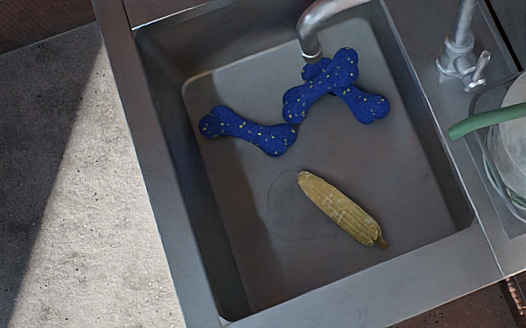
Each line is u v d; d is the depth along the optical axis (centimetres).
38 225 179.2
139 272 175.1
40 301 173.4
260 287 109.8
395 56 108.7
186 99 119.6
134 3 99.8
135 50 97.6
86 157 184.4
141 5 99.6
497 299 171.5
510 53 94.0
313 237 112.1
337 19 121.6
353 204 109.9
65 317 172.1
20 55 193.8
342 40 122.5
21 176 183.2
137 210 179.9
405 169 115.2
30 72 192.2
